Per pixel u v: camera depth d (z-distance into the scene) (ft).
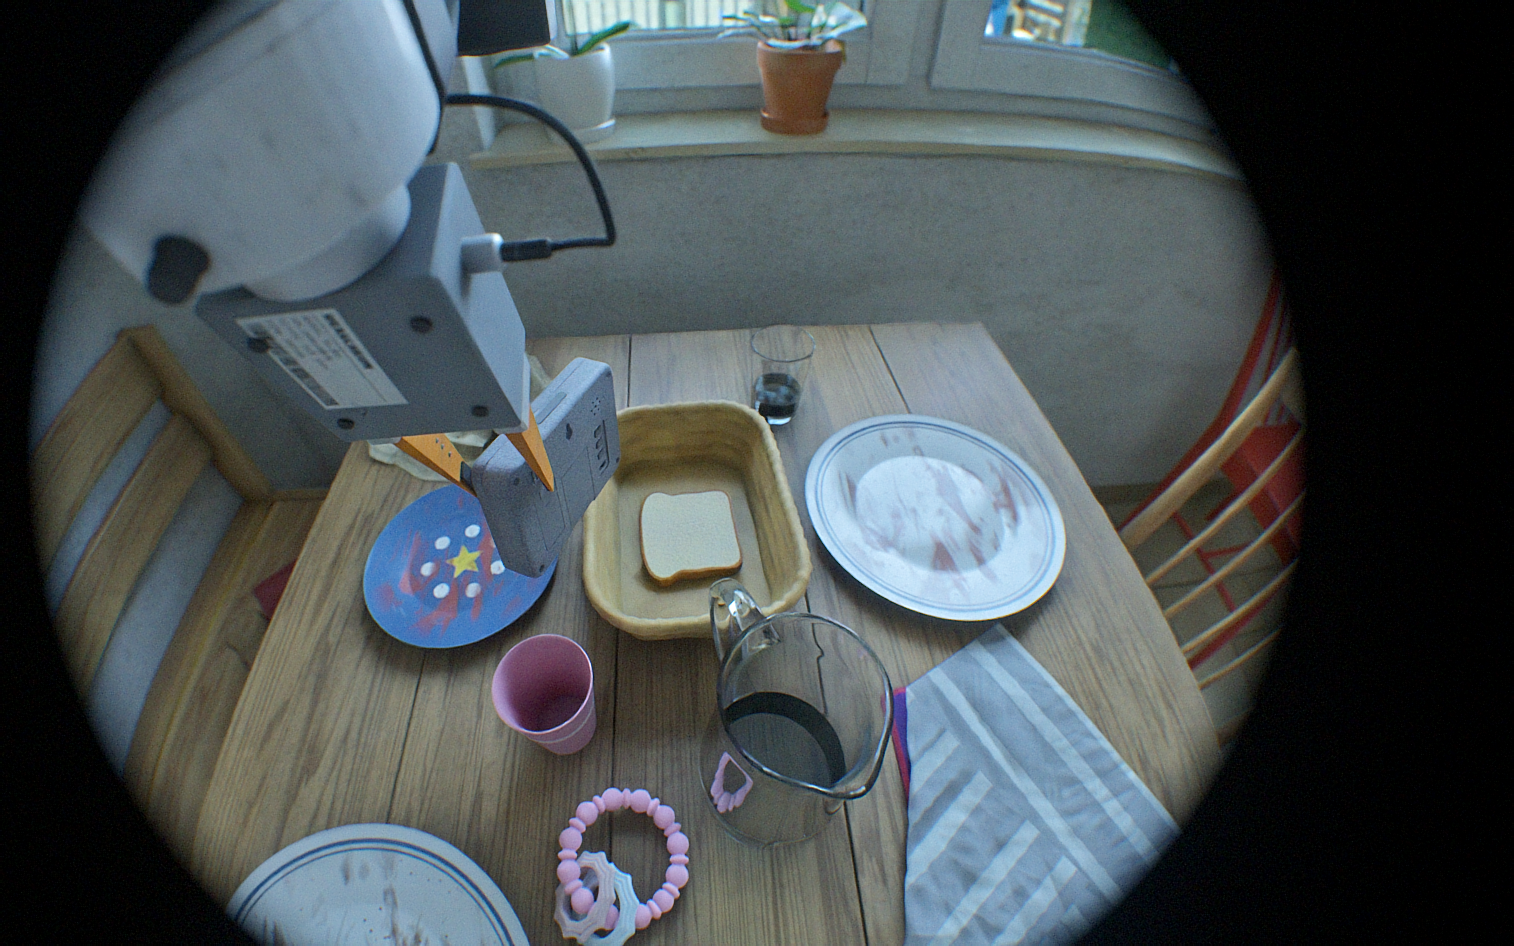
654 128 2.751
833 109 2.924
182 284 0.302
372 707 1.528
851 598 1.716
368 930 1.118
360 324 0.497
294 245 0.343
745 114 2.877
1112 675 1.482
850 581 1.757
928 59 2.738
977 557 1.761
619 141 2.627
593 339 2.724
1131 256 3.046
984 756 1.360
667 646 1.636
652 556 1.775
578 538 1.914
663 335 2.723
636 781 1.385
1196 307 3.291
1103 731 1.377
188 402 2.729
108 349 2.309
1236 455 3.342
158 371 2.566
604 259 3.083
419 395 0.617
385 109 0.340
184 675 2.530
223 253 0.323
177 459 2.710
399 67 0.343
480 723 1.497
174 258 0.298
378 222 0.442
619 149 2.581
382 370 0.565
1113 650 1.534
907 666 1.558
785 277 3.185
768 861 1.243
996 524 1.845
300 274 0.423
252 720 1.493
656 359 2.593
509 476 0.992
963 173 2.733
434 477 2.131
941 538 1.819
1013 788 1.298
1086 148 2.544
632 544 1.865
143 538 2.454
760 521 1.841
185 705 2.420
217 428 2.890
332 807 1.337
